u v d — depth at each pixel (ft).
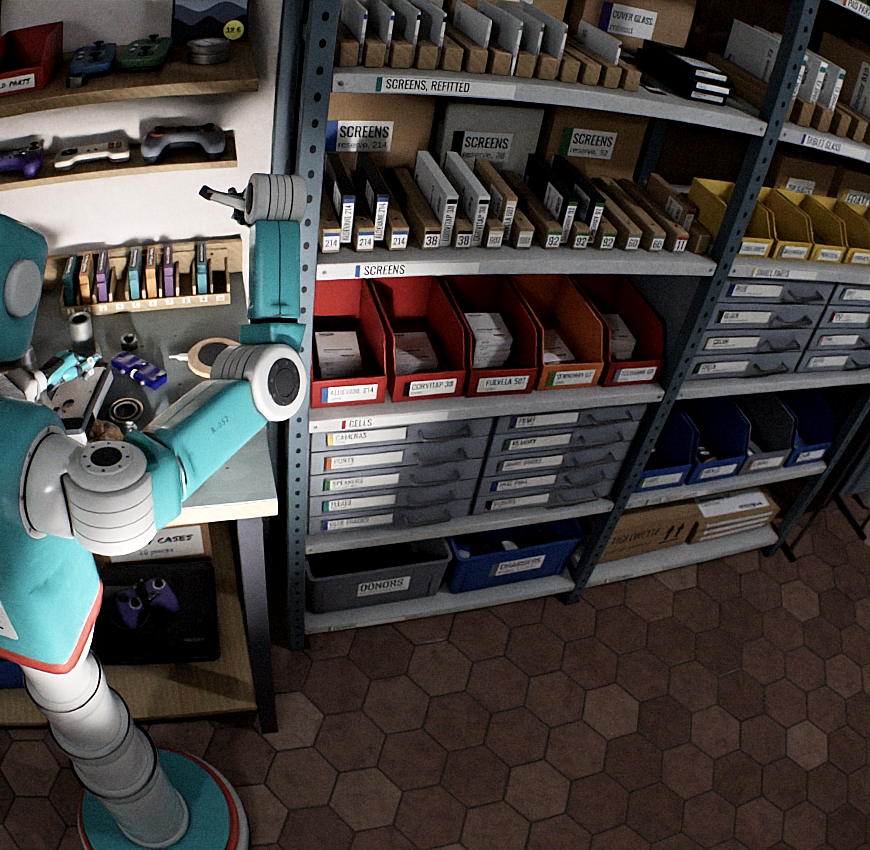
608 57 3.428
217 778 4.649
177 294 4.289
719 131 4.926
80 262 4.243
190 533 5.577
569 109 4.264
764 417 6.570
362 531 5.224
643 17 3.852
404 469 4.871
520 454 5.106
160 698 4.875
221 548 5.969
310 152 3.111
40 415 1.950
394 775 5.295
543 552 6.190
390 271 3.693
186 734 5.235
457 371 4.460
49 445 1.934
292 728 5.457
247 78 3.075
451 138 4.207
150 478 1.983
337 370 4.505
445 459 4.785
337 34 3.007
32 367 3.701
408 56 3.017
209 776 4.570
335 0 2.638
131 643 4.977
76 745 2.914
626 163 4.647
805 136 3.730
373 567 6.285
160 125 3.933
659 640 6.566
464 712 5.798
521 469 5.223
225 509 3.319
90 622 2.405
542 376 4.686
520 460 5.139
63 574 2.185
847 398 6.656
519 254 3.913
